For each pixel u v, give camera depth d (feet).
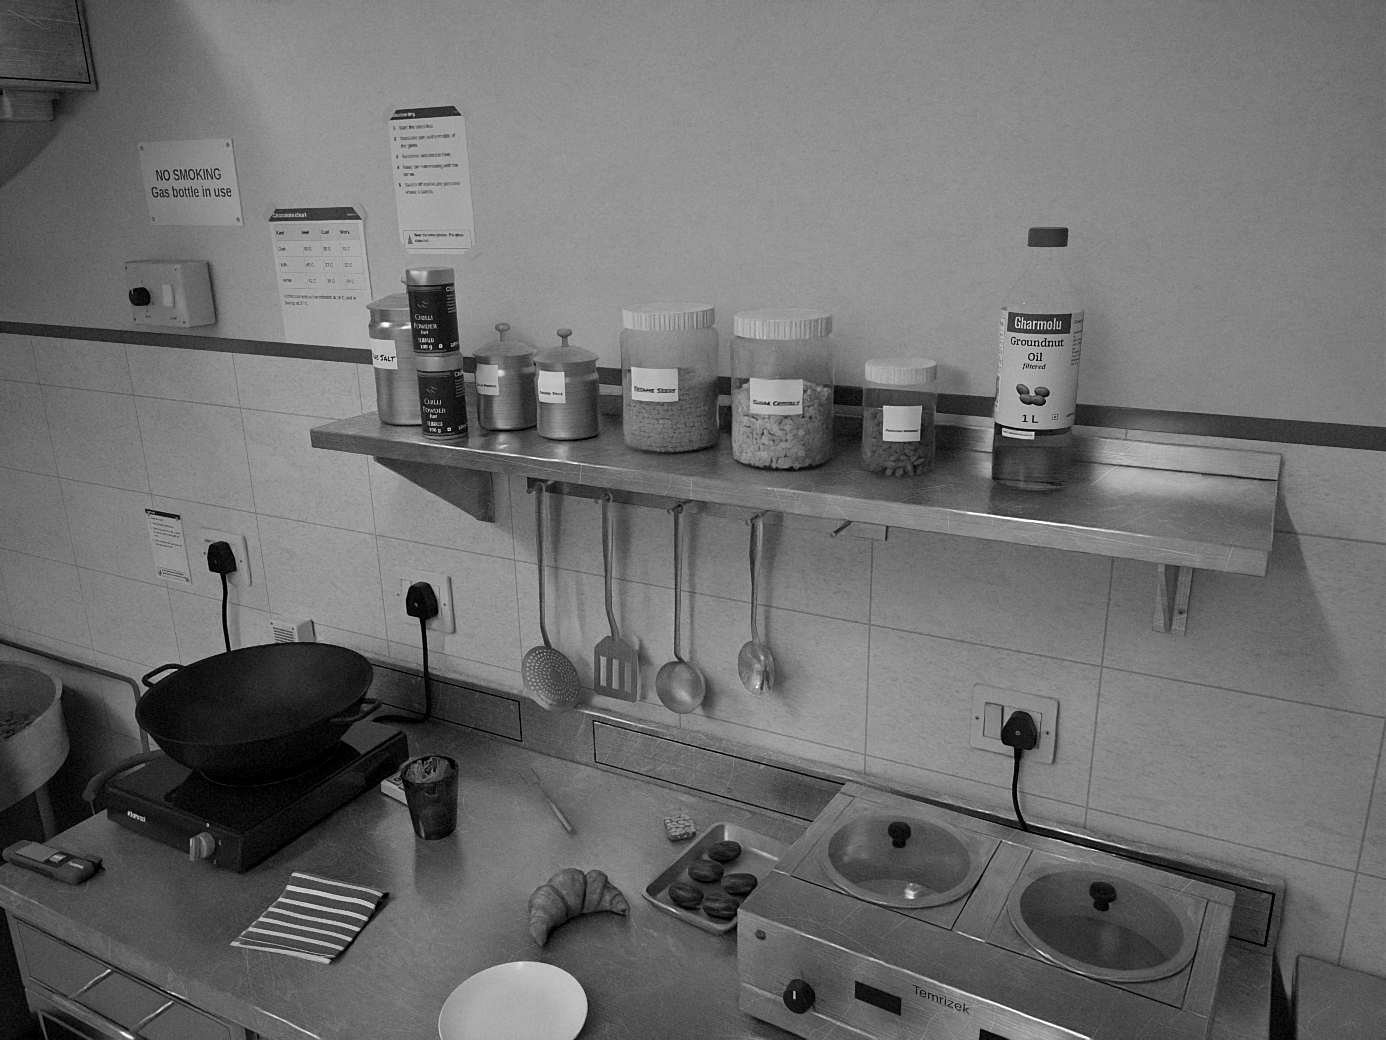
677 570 5.090
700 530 5.162
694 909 4.634
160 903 4.749
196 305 6.223
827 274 4.534
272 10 5.555
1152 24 3.733
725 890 4.703
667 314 4.256
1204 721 4.282
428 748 5.989
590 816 5.326
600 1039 3.955
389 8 5.211
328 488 6.308
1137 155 3.865
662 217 4.825
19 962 5.136
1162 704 4.342
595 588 5.565
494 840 5.150
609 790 5.540
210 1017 4.411
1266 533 3.345
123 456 7.161
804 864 4.118
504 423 4.852
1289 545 3.961
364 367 5.908
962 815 4.407
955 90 4.096
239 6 5.652
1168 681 4.306
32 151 6.774
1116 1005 3.398
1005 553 4.479
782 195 4.533
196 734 5.567
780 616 5.082
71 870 4.882
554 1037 3.929
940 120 4.151
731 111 4.538
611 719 5.601
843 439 4.607
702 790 5.441
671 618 5.387
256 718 5.790
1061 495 3.770
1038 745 4.611
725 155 4.604
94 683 8.101
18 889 4.863
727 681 5.330
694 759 5.409
